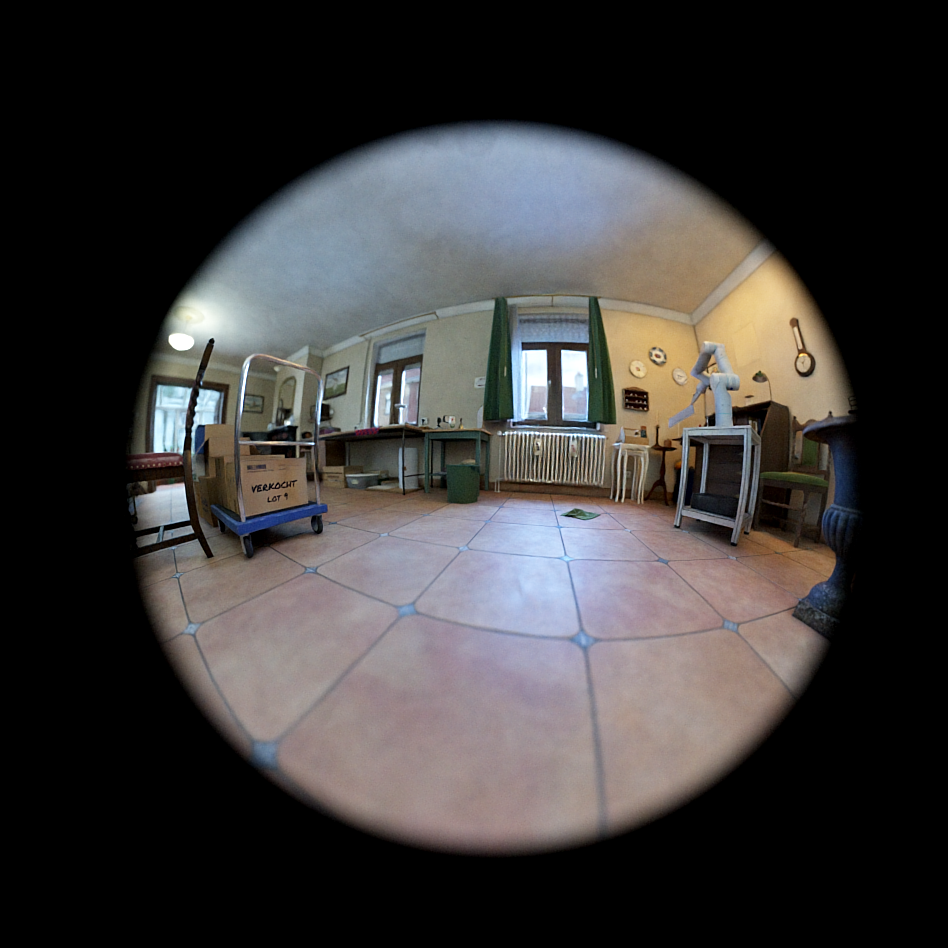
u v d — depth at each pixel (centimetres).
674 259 99.7
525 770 13.6
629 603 50.5
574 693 26.2
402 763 13.1
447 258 150.8
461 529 118.1
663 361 199.7
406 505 170.9
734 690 14.8
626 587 58.9
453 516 144.4
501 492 258.6
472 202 83.3
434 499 201.6
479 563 78.9
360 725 17.1
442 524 125.5
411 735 17.8
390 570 67.9
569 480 236.0
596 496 245.1
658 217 63.0
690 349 187.0
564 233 111.3
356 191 49.8
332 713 17.3
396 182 52.9
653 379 208.9
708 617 36.3
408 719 20.5
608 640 38.3
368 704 21.3
